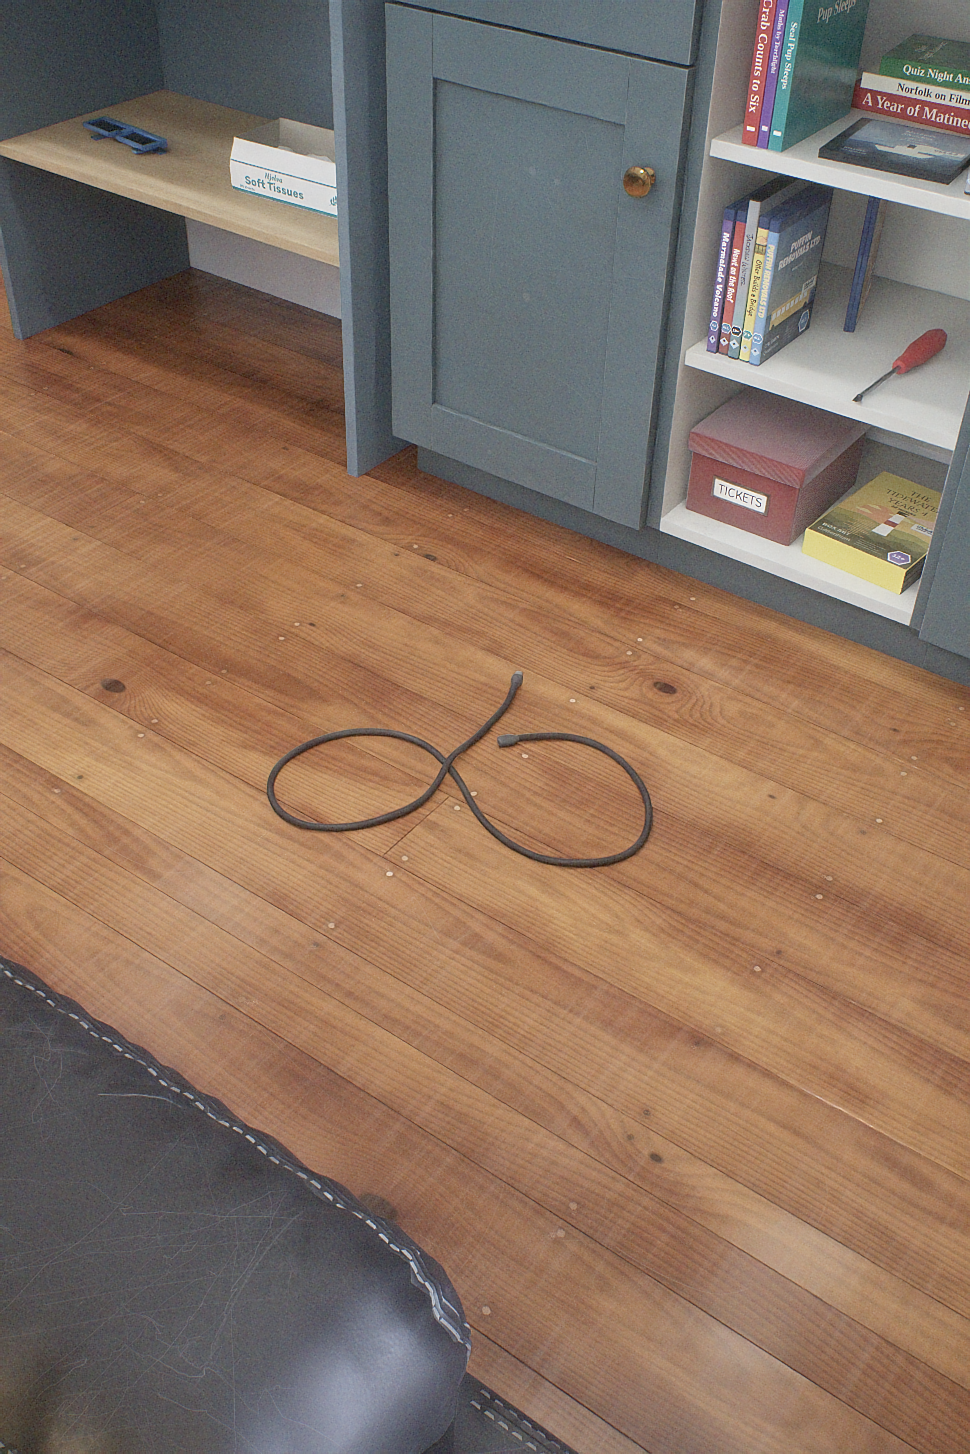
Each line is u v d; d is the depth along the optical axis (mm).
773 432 1846
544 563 1989
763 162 1582
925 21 1753
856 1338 1154
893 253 1919
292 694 1758
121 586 1924
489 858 1553
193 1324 480
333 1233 515
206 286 2659
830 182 1550
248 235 2059
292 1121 1296
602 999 1410
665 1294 1179
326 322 2555
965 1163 1279
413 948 1454
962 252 1866
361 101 1840
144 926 1468
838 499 1945
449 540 2027
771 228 1631
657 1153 1279
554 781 1649
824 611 1869
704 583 1960
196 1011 1387
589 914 1494
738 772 1668
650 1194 1248
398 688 1772
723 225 1662
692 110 1588
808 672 1815
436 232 1863
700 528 1882
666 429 1821
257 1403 468
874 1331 1159
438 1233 1215
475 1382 579
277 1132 1287
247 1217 513
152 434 2236
